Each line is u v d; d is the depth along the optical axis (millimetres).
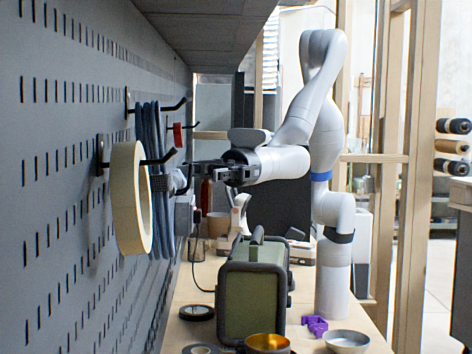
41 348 408
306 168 1301
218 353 1307
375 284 3782
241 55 1713
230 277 1369
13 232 347
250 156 1145
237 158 1141
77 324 516
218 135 3012
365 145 7129
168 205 768
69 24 469
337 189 3061
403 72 7070
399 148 3693
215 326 1515
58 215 447
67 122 469
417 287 3135
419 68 3000
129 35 787
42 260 407
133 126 842
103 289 635
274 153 1230
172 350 1362
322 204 1560
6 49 330
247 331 1379
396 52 3592
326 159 1509
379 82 3784
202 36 1246
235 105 2291
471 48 7058
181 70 1922
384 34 3715
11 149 342
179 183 1004
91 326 575
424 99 3019
